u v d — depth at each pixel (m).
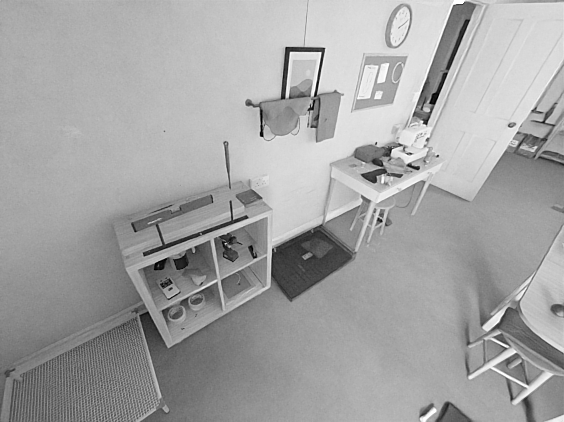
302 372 1.468
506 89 2.531
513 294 1.685
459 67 2.809
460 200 3.154
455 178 3.181
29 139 0.930
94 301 1.456
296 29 1.351
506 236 2.615
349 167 2.108
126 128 1.103
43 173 1.007
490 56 2.546
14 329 1.257
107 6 0.876
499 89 2.572
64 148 1.006
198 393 1.356
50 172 1.019
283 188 1.975
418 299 1.923
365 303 1.868
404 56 2.037
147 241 1.077
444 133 3.124
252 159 1.630
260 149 1.628
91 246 1.278
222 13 1.100
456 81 2.837
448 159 3.185
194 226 1.192
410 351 1.601
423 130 2.173
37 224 1.085
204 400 1.332
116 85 1.004
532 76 2.356
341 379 1.449
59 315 1.367
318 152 2.010
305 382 1.427
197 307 1.592
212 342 1.577
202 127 1.313
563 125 4.241
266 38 1.277
